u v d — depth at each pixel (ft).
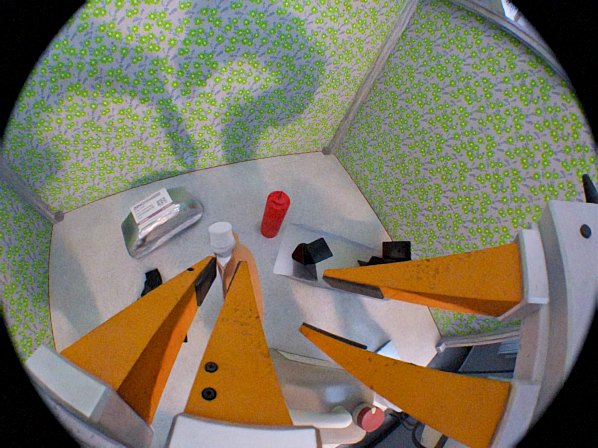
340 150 2.635
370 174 2.302
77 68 0.476
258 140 2.039
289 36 1.101
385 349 1.548
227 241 0.376
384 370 0.185
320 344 0.255
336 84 1.731
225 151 1.953
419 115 1.482
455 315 1.619
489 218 1.179
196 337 1.256
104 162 1.198
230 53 1.062
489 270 0.172
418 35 1.070
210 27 0.812
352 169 2.552
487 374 2.352
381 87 1.704
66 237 1.141
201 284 0.292
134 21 0.500
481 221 1.254
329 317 1.635
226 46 0.997
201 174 1.976
